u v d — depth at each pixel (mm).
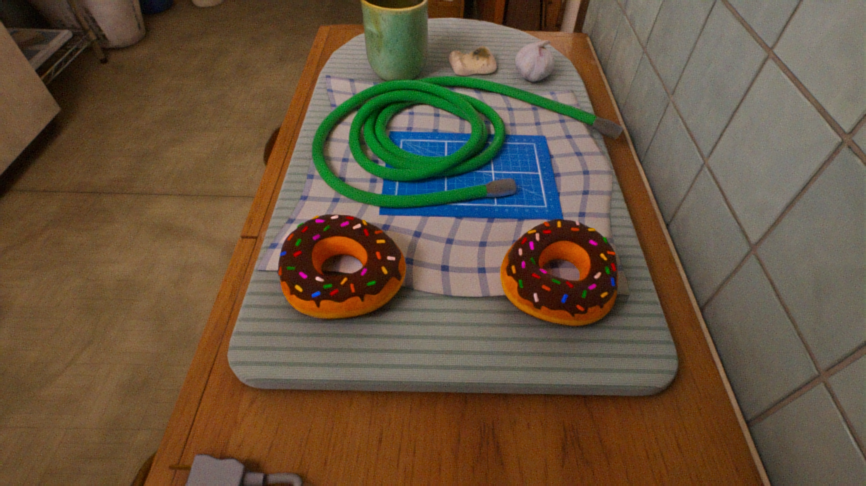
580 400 370
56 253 1392
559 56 668
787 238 329
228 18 2392
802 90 322
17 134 1545
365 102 576
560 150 527
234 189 1591
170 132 1779
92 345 1205
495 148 504
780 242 336
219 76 2040
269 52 2186
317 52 710
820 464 297
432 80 592
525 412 362
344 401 363
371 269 366
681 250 470
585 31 798
